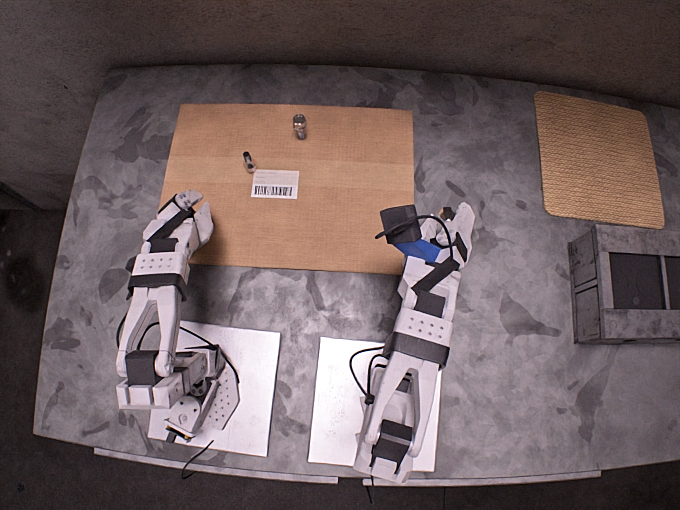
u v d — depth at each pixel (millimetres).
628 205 717
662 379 635
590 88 795
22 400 1452
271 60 805
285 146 744
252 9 677
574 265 671
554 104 773
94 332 662
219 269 690
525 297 676
